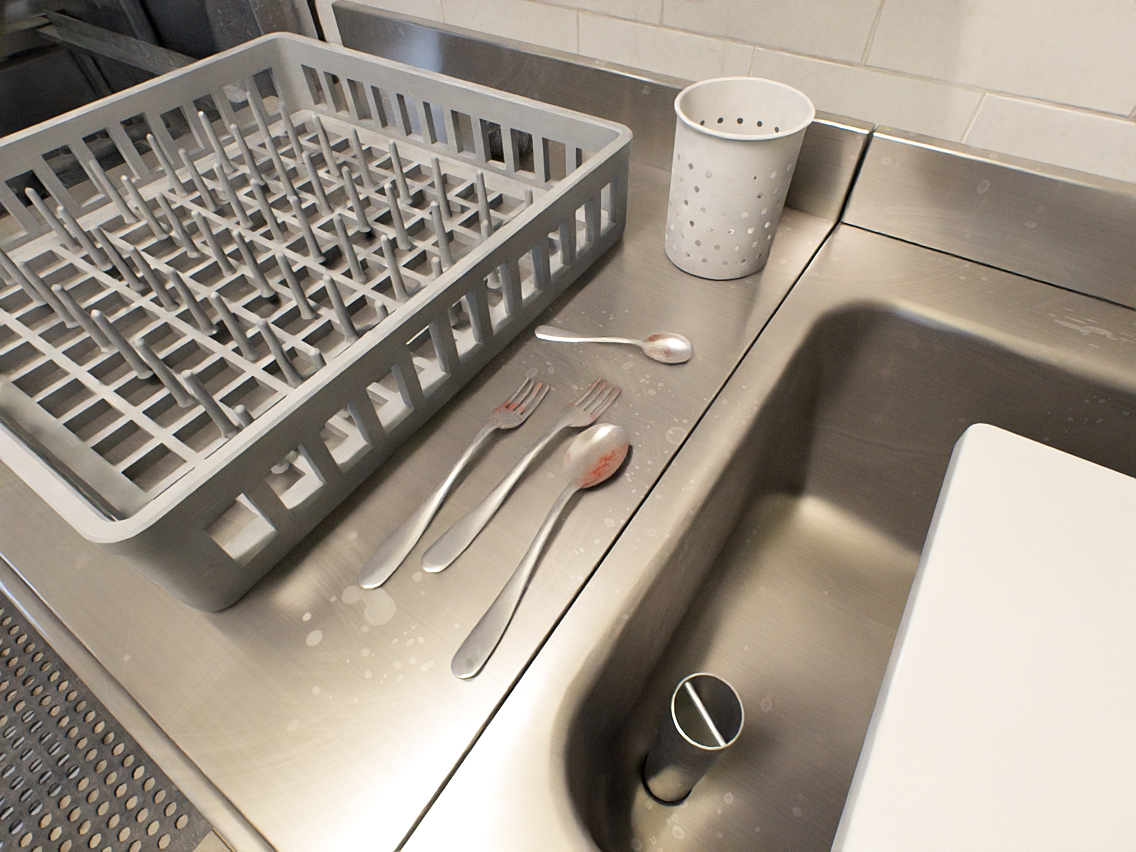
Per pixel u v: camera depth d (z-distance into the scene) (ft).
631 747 1.871
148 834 3.411
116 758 3.643
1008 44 1.506
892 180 1.796
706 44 1.914
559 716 1.053
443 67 2.485
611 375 1.564
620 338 1.606
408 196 2.032
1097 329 1.622
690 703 1.417
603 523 1.289
